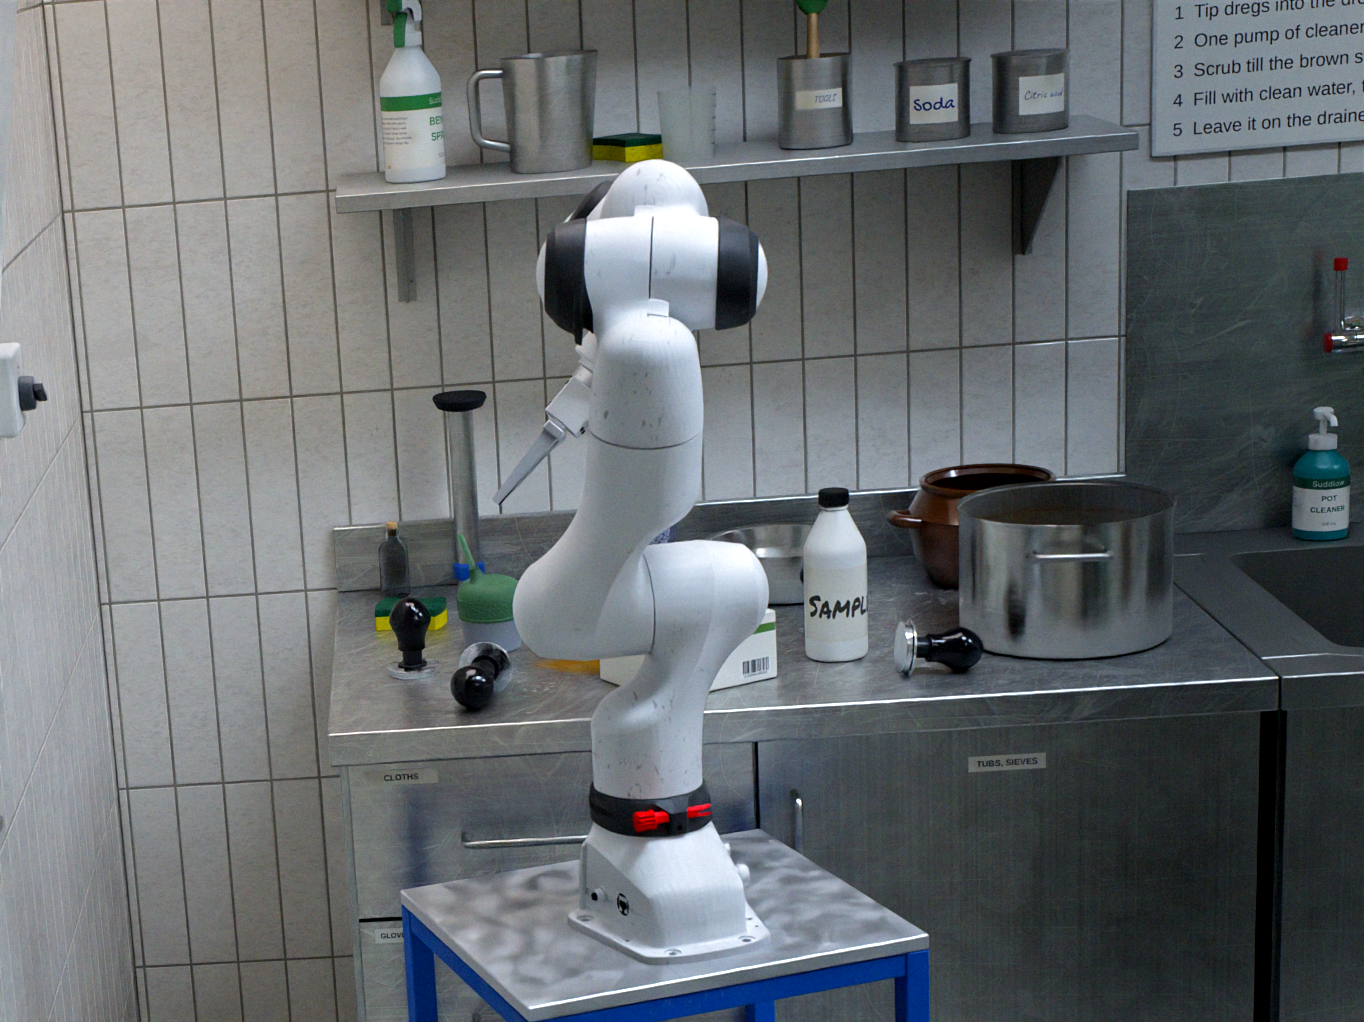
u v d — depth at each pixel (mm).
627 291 2703
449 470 3820
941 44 3610
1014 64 3442
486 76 3504
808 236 3693
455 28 3653
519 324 3756
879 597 3580
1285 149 3614
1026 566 3221
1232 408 3706
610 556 2757
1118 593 3207
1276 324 3671
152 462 3849
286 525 3860
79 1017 3442
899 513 3608
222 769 3968
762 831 3144
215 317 3786
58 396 3605
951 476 3664
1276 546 3647
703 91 3651
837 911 2887
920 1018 2827
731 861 2849
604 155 3594
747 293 2695
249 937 4036
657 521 2736
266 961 4046
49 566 3421
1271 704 3113
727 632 2808
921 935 2805
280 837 3989
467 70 3667
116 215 3757
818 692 3201
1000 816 3196
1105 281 3679
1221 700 3117
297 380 3801
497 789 3234
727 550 2815
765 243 3700
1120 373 3712
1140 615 3224
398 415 3804
